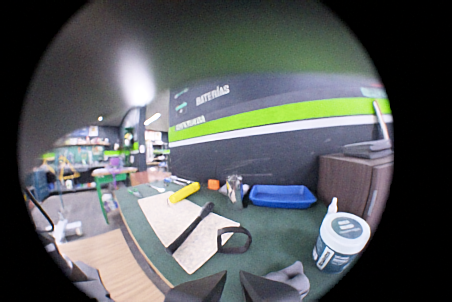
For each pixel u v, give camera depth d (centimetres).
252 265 9.7
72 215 66.2
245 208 29.7
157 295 6.7
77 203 104.8
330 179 18.2
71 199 106.5
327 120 24.4
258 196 36.2
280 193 34.1
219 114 57.0
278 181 38.5
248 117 47.0
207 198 40.9
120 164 147.1
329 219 7.1
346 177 10.7
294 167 34.4
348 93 14.5
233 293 5.2
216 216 26.9
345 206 8.7
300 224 15.1
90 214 93.4
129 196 40.5
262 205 28.5
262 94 42.0
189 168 72.5
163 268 9.9
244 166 48.7
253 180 45.8
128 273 10.2
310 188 29.1
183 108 76.2
